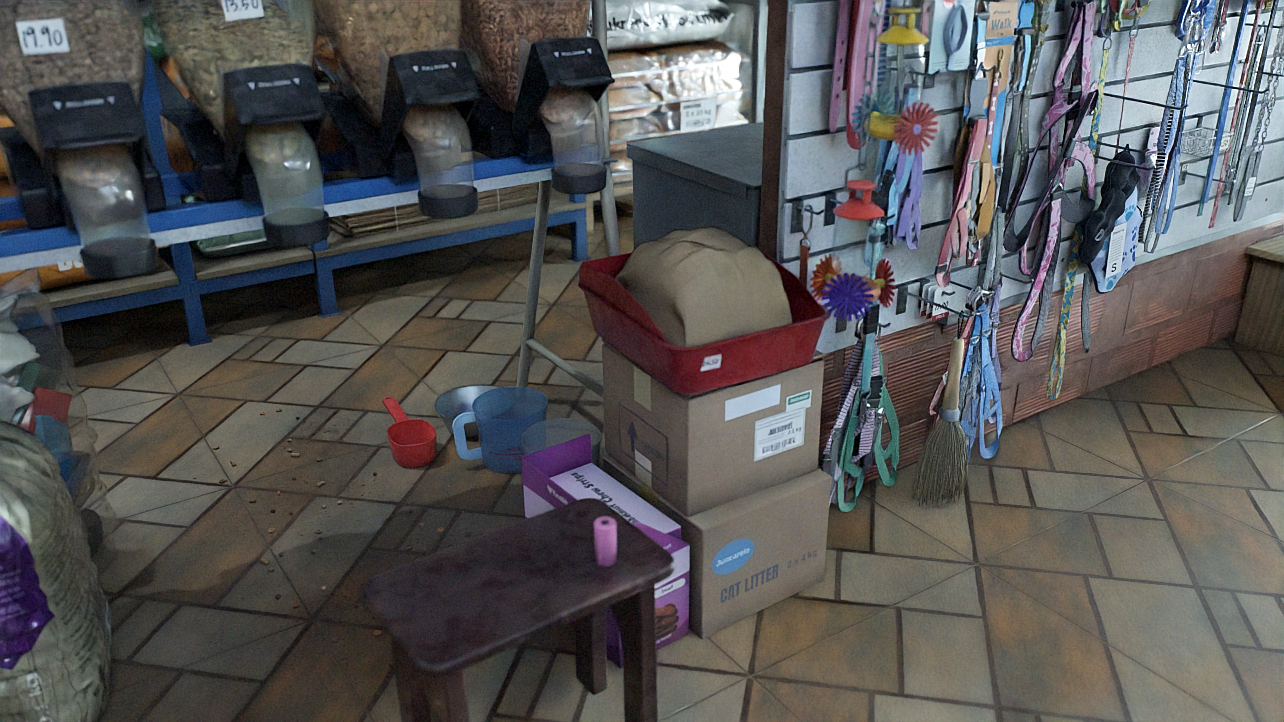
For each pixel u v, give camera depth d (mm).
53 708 1434
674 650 1642
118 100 1293
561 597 1281
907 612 1722
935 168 1842
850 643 1654
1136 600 1745
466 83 1519
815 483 1698
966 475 1907
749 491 1663
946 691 1553
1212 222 2298
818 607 1736
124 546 1917
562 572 1328
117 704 1545
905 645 1648
